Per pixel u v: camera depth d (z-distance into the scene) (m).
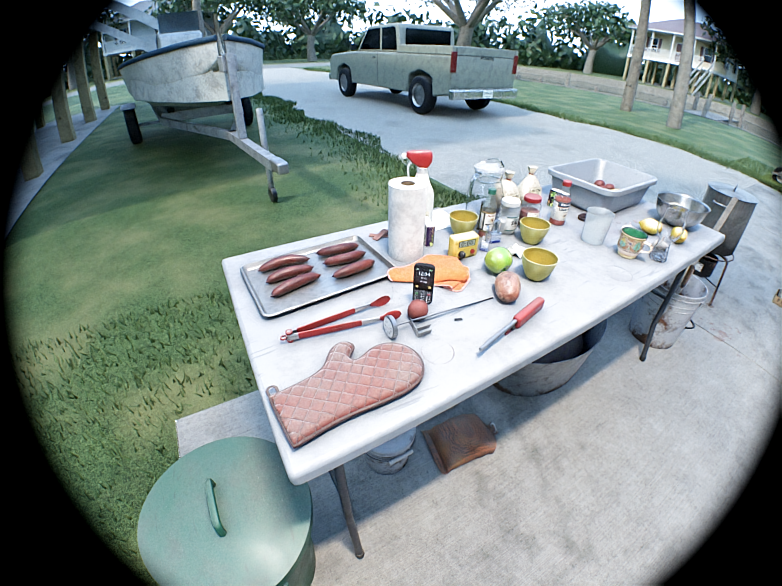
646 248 1.186
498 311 0.879
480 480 1.230
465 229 1.171
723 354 1.747
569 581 0.941
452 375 0.706
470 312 0.873
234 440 0.881
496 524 1.100
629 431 1.385
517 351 0.766
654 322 1.611
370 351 0.720
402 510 1.139
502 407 1.495
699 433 1.354
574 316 0.869
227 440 0.880
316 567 0.979
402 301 0.903
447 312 0.871
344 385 0.646
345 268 0.971
